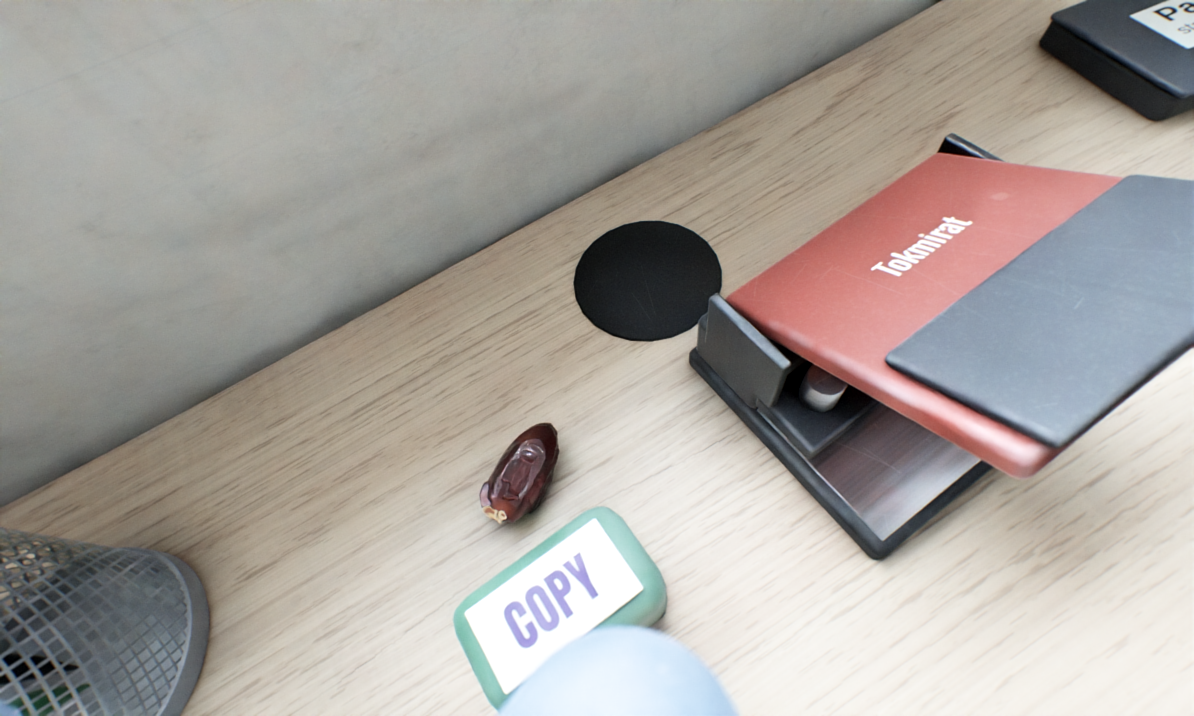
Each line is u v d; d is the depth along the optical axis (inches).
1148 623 6.64
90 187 7.48
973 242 6.35
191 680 7.79
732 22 10.86
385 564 8.31
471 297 10.51
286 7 7.09
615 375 9.27
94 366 9.42
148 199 7.93
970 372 4.96
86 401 9.84
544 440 8.17
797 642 7.04
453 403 9.47
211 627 8.25
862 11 12.50
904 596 7.11
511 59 9.12
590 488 8.41
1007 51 11.51
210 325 9.95
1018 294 5.39
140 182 7.72
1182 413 7.69
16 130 6.71
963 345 5.20
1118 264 5.24
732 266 9.97
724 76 11.81
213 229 8.70
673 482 8.26
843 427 7.27
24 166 6.99
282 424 9.78
